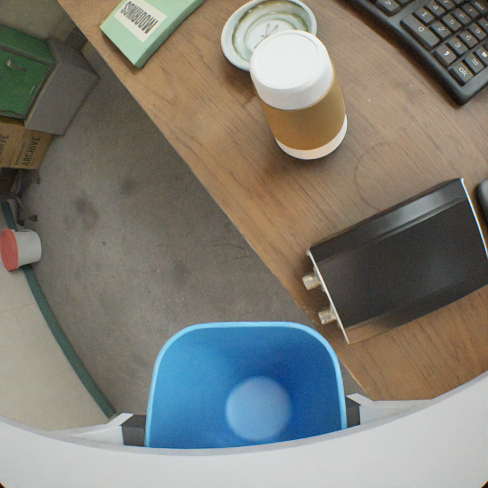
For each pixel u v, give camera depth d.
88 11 0.301
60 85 1.090
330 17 0.186
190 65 0.243
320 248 0.183
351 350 0.218
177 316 1.201
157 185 1.158
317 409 0.086
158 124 0.264
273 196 0.229
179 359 0.089
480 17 0.113
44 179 1.534
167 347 0.081
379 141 0.191
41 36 0.986
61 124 1.320
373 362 0.211
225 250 1.069
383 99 0.184
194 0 0.218
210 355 0.105
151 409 0.068
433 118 0.170
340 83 0.195
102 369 1.512
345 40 0.186
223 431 0.124
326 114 0.137
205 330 0.085
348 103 0.195
